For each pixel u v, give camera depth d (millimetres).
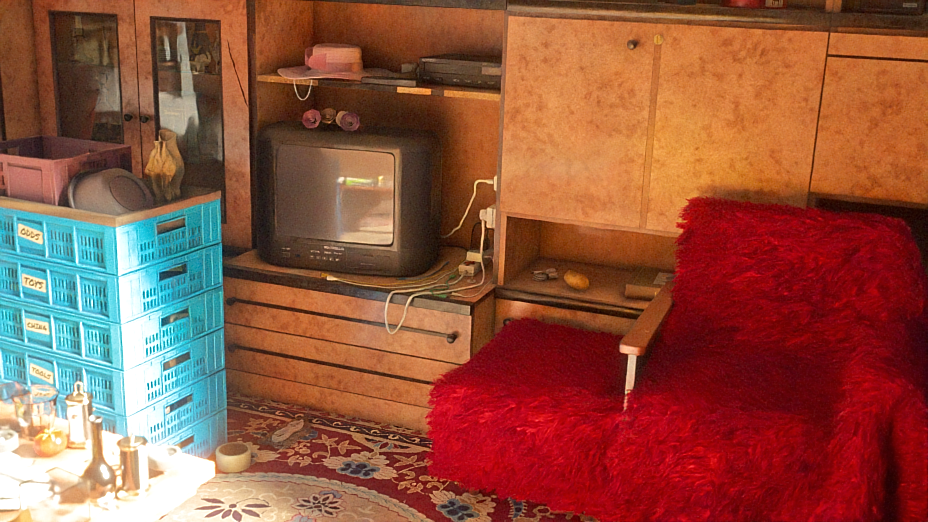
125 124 3622
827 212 2700
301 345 3326
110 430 2848
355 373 3275
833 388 2492
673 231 2983
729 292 2739
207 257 2844
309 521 2688
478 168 3596
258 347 3393
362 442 3146
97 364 2654
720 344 2713
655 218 2993
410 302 3119
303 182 3276
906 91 2664
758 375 2560
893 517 2299
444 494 2851
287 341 3343
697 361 2644
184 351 2817
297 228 3328
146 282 2640
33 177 2646
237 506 2749
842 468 2245
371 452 3083
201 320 2868
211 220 2838
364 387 3275
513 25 3012
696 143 2897
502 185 3147
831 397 2452
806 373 2595
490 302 3213
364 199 3245
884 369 2262
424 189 3242
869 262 2619
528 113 3060
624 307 3083
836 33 2693
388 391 3244
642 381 2495
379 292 3152
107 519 1708
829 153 2772
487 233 3524
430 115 3615
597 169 3023
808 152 2791
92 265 2584
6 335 2788
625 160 2985
